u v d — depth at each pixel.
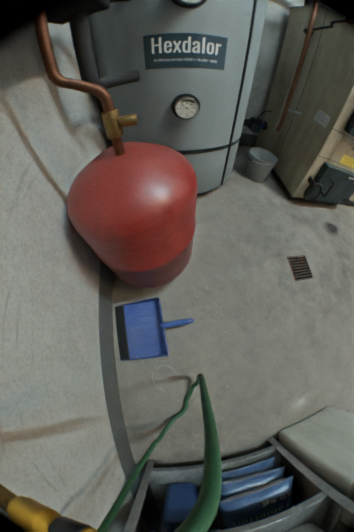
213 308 0.742
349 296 0.771
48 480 0.092
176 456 0.482
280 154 0.940
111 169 0.283
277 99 0.705
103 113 0.203
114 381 0.580
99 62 0.270
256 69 0.593
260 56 0.479
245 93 0.455
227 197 0.999
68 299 0.403
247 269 0.816
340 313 0.732
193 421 0.555
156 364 0.647
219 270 0.810
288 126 0.747
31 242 0.271
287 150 0.855
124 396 0.586
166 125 0.521
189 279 0.790
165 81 0.345
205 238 0.876
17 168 0.196
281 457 0.430
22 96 0.117
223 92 0.410
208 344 0.684
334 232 0.948
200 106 0.453
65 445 0.199
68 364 0.339
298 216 0.975
